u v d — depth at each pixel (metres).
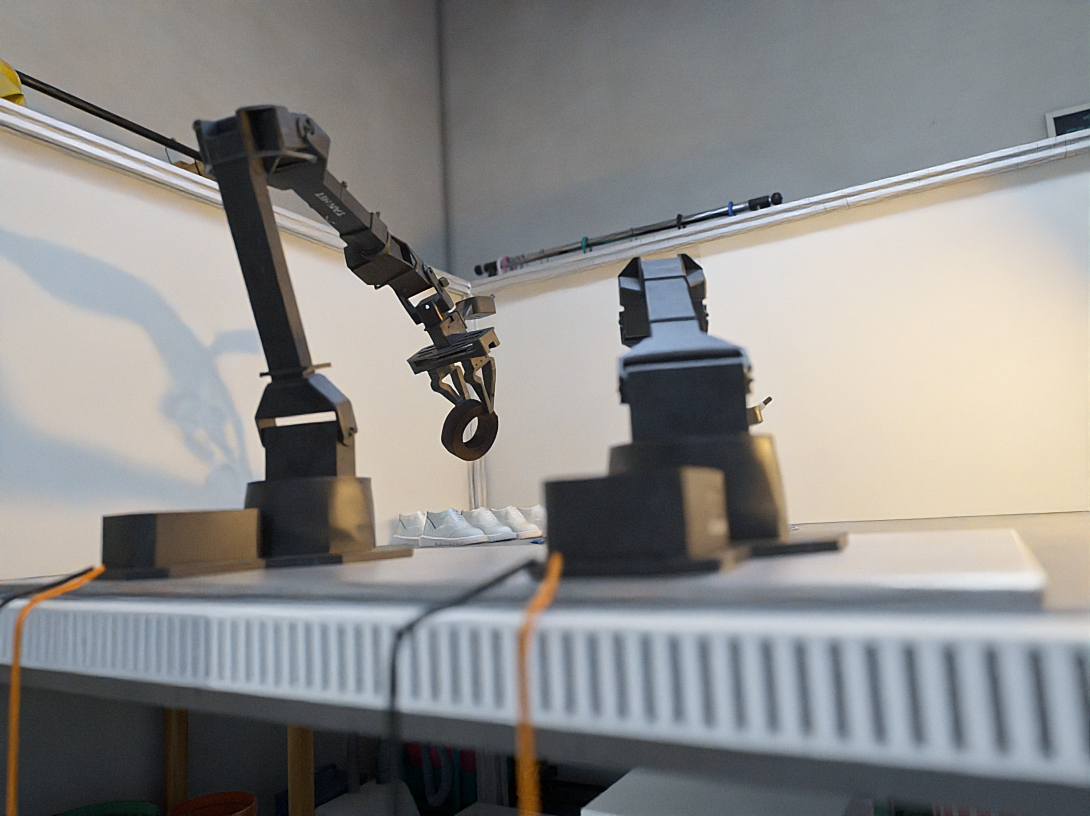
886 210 1.368
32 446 0.960
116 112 1.676
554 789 2.230
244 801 1.386
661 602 0.355
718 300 1.516
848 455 1.364
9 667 0.645
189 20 1.879
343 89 2.373
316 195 0.832
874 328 1.360
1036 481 1.213
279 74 2.134
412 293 1.026
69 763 1.434
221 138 0.698
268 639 0.425
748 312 1.482
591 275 1.672
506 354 1.770
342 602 0.440
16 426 0.947
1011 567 0.325
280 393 0.753
